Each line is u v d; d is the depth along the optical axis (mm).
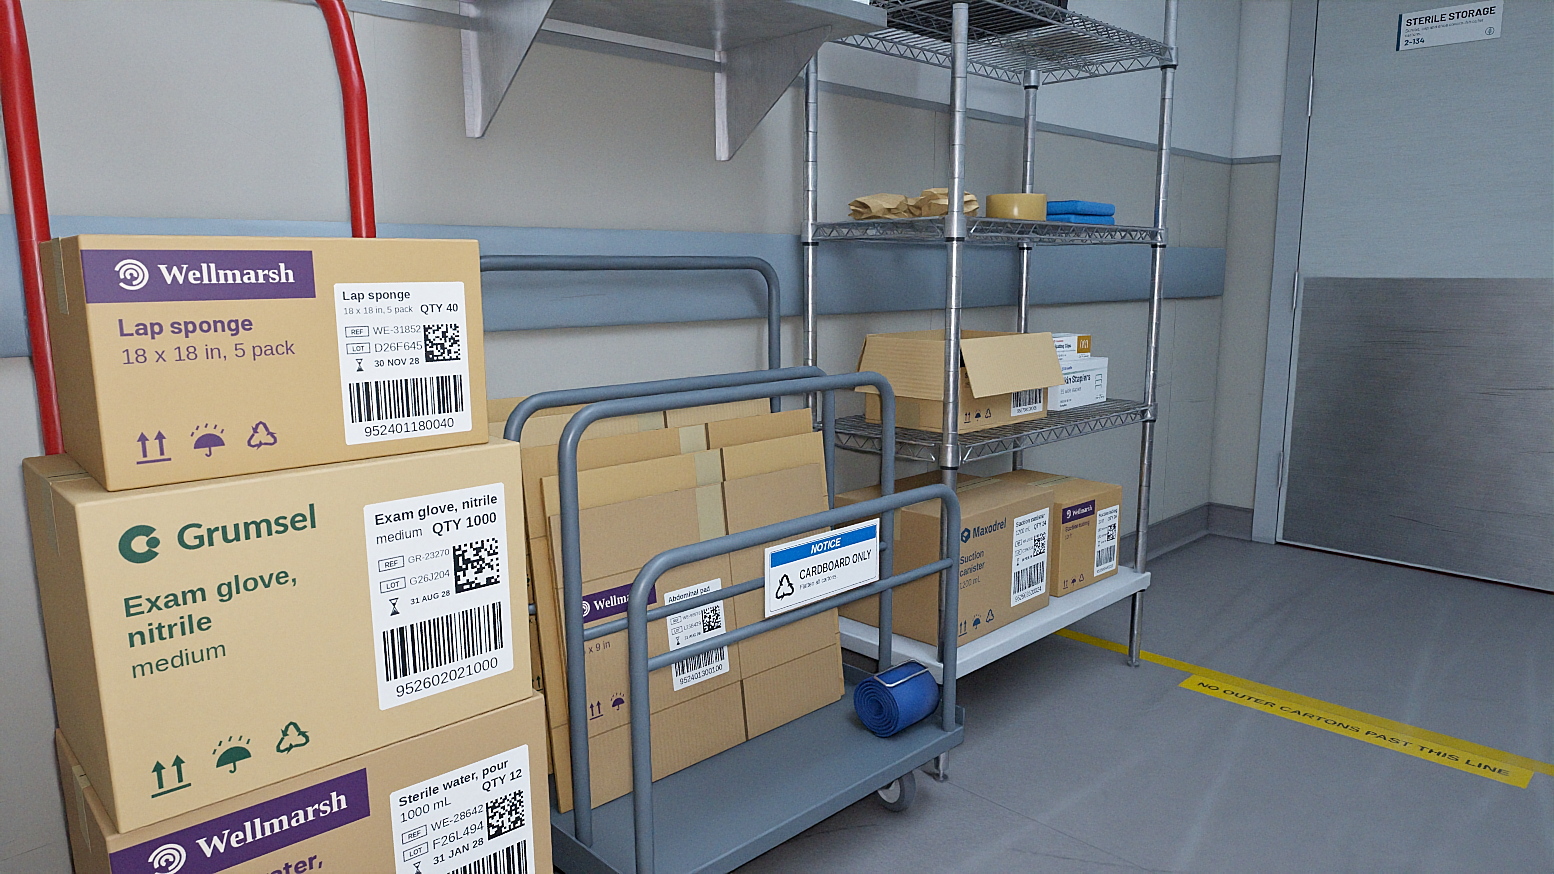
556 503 1323
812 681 1645
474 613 930
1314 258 3009
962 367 1711
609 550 1370
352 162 1057
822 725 1598
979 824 1592
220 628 774
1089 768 1769
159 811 758
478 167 1395
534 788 999
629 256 1520
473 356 913
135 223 1099
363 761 871
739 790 1398
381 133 1296
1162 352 2967
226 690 782
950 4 1518
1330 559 3028
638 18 1445
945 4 1668
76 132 1067
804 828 1346
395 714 886
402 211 1328
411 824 911
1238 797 1665
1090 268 2570
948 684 1559
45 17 1035
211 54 1148
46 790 1119
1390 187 2838
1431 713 1971
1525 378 2660
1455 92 2696
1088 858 1497
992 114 2224
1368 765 1767
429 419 892
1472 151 2685
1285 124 3017
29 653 1093
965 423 1737
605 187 1545
